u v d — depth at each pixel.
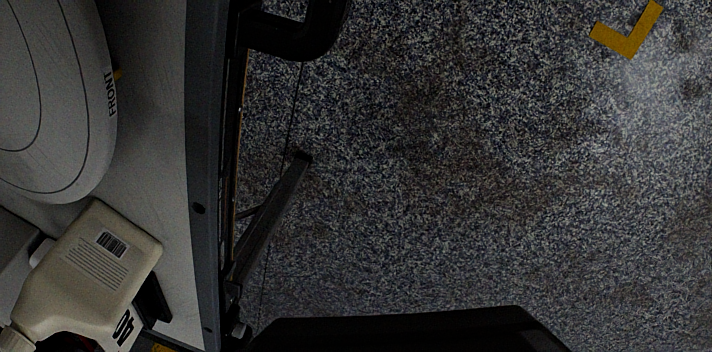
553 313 1.377
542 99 0.852
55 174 0.254
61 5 0.160
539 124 0.895
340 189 1.152
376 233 1.248
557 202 1.037
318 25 0.213
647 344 1.436
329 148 1.060
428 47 0.827
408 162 1.045
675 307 1.247
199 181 0.276
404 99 0.924
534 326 0.110
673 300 1.222
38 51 0.181
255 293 1.637
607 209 1.018
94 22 0.172
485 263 1.253
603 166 0.931
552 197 1.030
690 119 0.785
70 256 0.274
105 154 0.231
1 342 0.211
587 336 1.450
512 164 0.986
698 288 1.158
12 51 0.183
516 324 0.111
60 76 0.191
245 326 0.519
